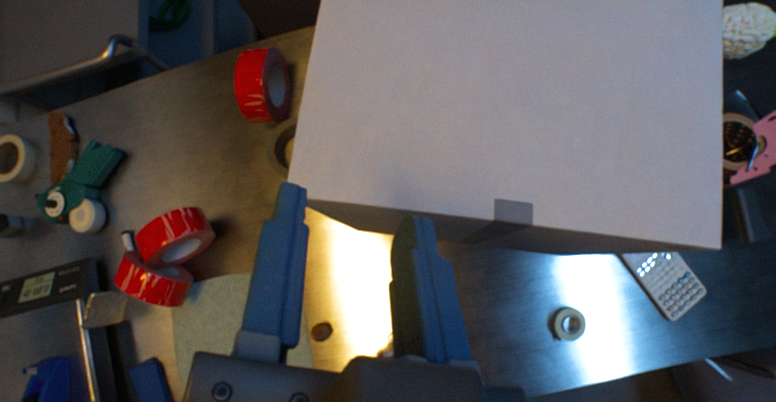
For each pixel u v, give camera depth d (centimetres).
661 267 58.8
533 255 62.9
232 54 73.4
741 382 93.6
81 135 76.4
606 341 60.0
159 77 75.1
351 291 65.9
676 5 28.7
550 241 39.1
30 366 59.2
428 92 30.4
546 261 62.6
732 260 58.6
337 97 31.3
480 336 62.6
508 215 28.8
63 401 61.3
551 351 61.0
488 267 63.6
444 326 12.7
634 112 28.3
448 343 12.3
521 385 61.0
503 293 62.9
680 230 27.0
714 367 96.3
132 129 74.7
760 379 92.4
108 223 73.2
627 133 28.2
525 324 62.0
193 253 68.1
